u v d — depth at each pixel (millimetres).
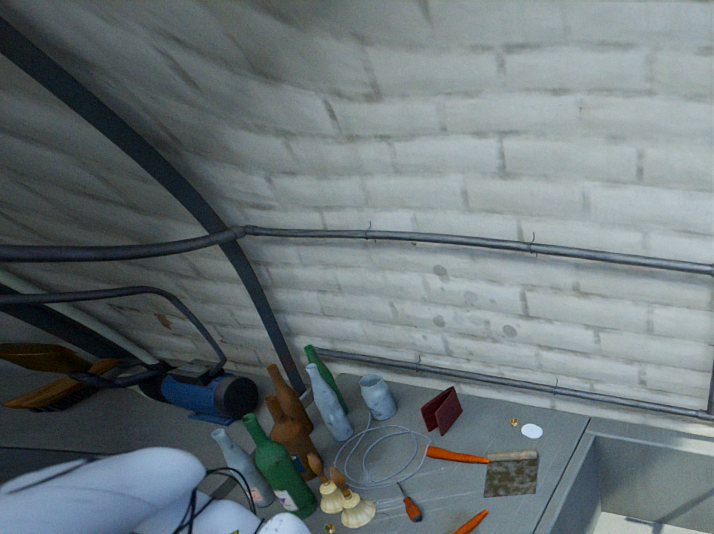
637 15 762
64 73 1061
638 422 1409
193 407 1420
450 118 947
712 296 1103
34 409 1486
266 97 998
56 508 636
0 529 620
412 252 1190
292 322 1450
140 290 1148
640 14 760
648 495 1497
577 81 860
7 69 1143
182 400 1402
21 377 1605
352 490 1201
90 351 1658
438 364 1429
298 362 1574
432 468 1261
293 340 1506
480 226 1107
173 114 1087
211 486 1285
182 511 766
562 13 784
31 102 1178
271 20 913
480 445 1323
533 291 1197
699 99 847
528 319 1257
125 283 1506
